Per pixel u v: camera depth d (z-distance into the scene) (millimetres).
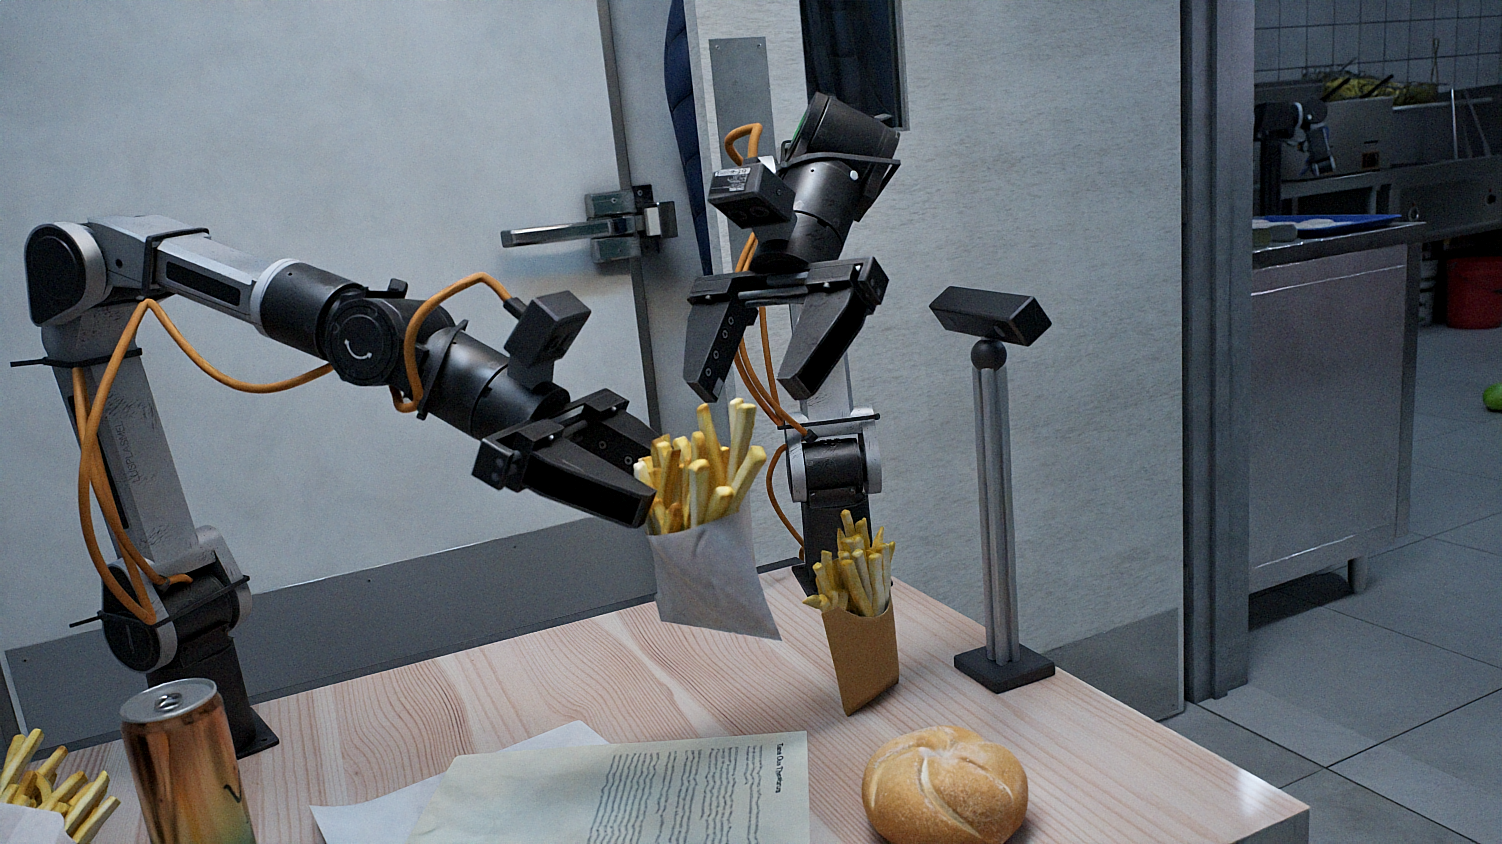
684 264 1920
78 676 1543
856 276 697
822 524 1088
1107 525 2024
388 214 1615
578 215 1738
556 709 913
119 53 1436
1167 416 2042
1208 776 724
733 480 641
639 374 1830
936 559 1865
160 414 1531
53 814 720
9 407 1452
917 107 1694
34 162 1417
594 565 1854
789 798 747
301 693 995
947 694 870
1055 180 1833
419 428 1689
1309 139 4364
